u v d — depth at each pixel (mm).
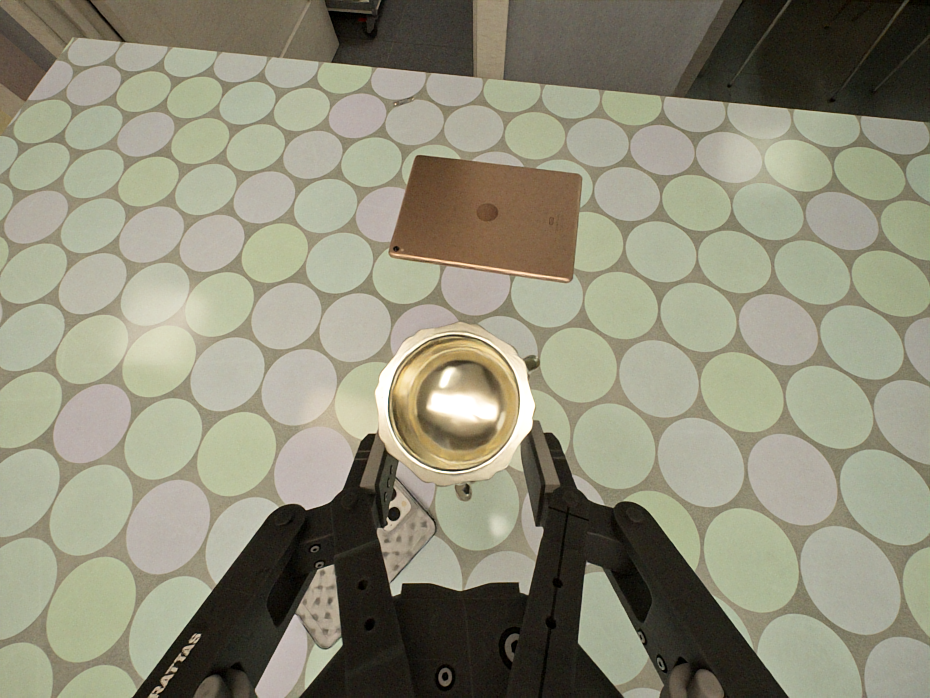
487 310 427
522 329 418
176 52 587
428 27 1749
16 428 403
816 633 320
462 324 143
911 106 1497
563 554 92
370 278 446
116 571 355
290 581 108
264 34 1283
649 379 395
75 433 399
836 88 1541
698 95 1555
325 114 534
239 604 85
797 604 327
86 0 813
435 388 174
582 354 407
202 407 403
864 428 372
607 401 390
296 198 488
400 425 159
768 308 416
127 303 447
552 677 68
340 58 1703
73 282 459
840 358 395
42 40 778
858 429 372
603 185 477
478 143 507
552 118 516
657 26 566
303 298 441
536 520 128
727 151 487
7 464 391
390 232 466
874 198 457
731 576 336
